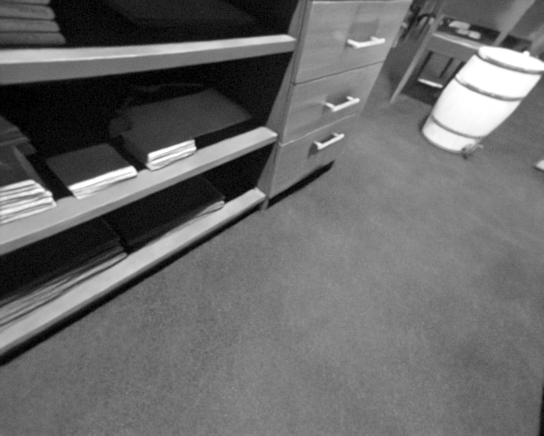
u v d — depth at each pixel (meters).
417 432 0.666
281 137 0.787
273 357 0.717
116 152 0.571
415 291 0.945
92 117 0.681
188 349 0.694
